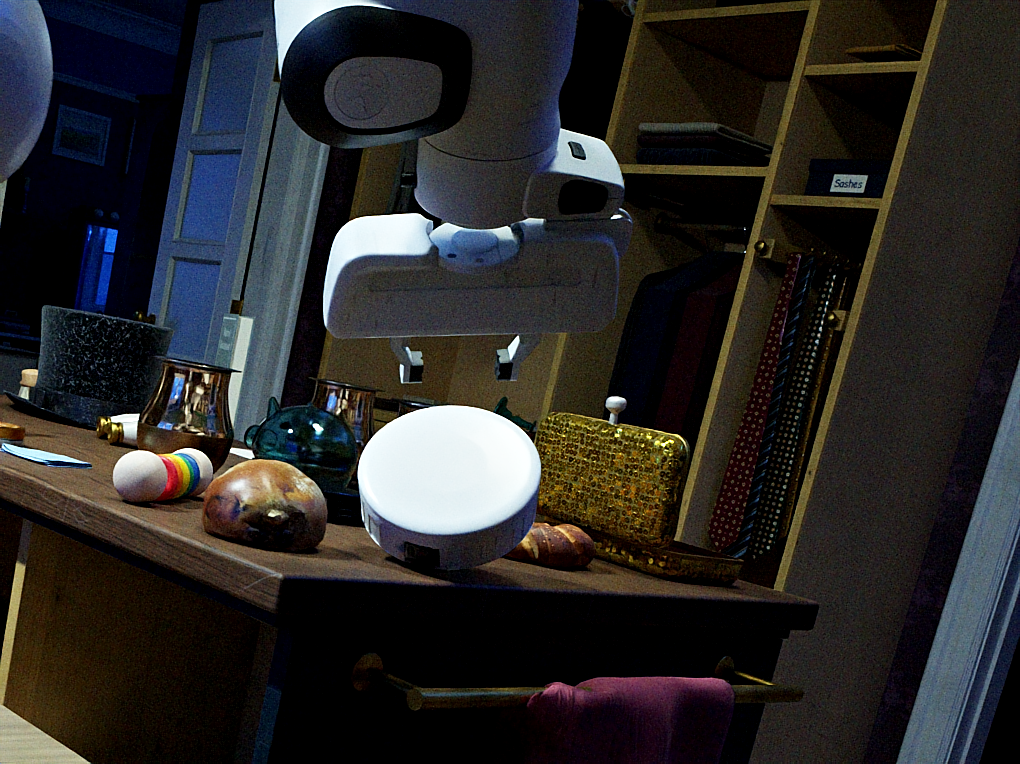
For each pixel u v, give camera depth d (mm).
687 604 1262
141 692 1463
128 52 9070
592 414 3821
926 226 3100
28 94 557
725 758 1399
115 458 1555
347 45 832
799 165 3256
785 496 3472
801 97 3193
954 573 3408
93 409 1885
